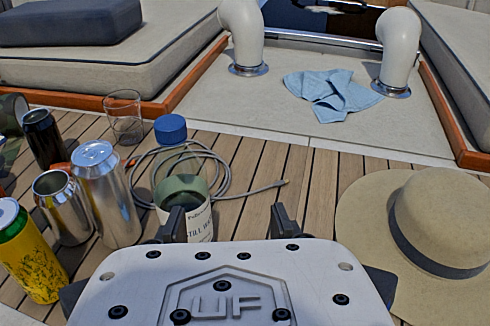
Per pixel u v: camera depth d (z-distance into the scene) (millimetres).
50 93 801
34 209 535
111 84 798
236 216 538
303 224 526
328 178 612
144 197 567
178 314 85
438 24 1093
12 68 848
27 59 817
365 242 484
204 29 1061
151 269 108
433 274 420
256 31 882
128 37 873
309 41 1098
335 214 538
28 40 827
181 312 86
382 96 868
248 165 638
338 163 646
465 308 388
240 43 899
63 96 791
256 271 106
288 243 125
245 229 518
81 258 463
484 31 1095
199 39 1036
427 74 930
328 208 553
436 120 784
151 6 1149
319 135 719
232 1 890
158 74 816
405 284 424
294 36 1097
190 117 769
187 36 944
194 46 1008
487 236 381
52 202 414
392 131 738
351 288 97
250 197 572
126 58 760
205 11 1084
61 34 802
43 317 385
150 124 746
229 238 504
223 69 980
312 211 548
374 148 694
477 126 687
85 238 478
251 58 924
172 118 339
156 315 85
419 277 427
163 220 389
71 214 440
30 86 878
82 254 469
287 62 1029
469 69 778
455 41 945
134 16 875
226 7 902
